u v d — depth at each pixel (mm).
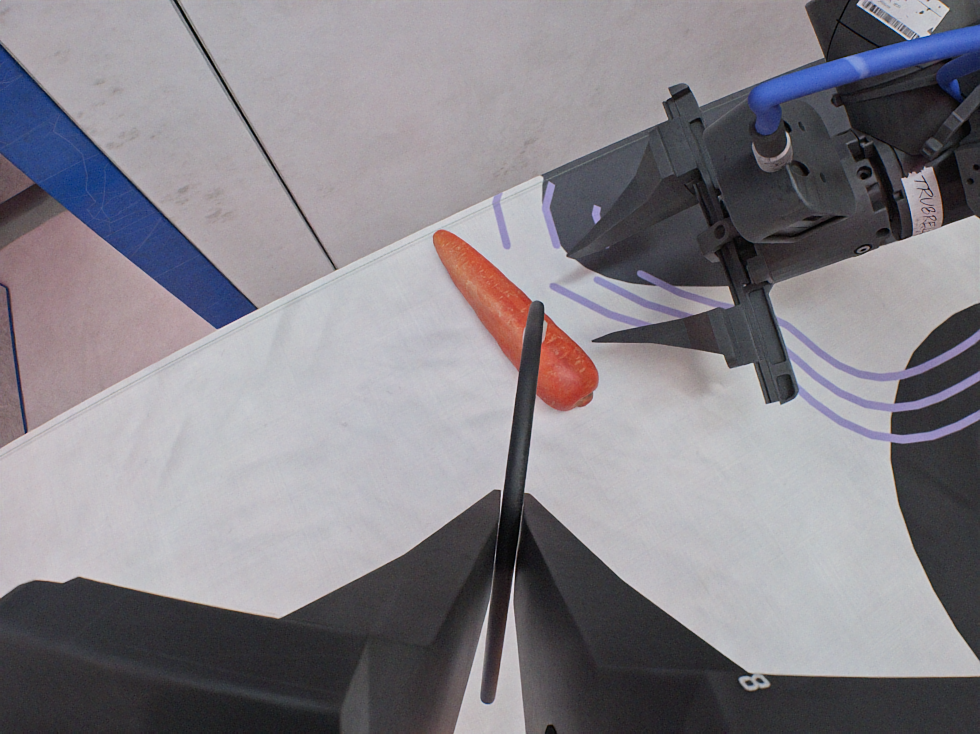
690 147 243
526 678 79
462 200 580
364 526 316
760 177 160
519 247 373
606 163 393
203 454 337
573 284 360
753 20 524
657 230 371
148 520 324
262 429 340
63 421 352
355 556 310
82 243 1525
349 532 315
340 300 368
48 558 319
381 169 480
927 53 101
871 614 279
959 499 295
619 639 54
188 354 362
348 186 478
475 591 75
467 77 431
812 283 350
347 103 398
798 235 186
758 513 303
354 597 58
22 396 1363
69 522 327
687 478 313
